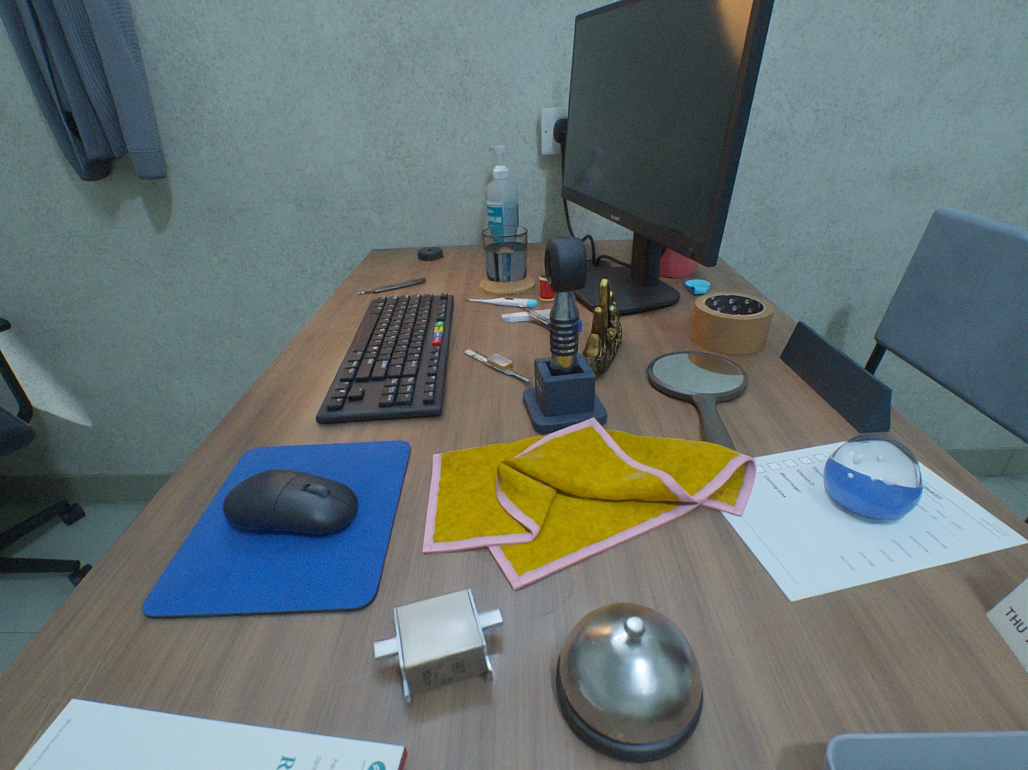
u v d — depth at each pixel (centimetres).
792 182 114.4
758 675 31.2
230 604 36.7
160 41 101.1
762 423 54.1
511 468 44.9
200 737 28.5
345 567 39.2
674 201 66.7
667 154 67.1
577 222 119.0
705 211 60.9
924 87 104.7
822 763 26.9
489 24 100.0
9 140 109.9
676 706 26.7
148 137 100.4
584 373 53.5
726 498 44.1
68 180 114.2
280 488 41.7
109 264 124.0
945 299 87.8
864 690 30.1
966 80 103.9
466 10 98.8
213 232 120.2
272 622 35.7
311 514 40.6
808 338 61.7
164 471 156.2
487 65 103.5
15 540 136.2
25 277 125.5
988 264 80.5
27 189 115.1
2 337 133.8
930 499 43.2
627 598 36.4
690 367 63.0
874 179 113.8
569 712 28.7
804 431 52.6
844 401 54.6
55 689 31.8
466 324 79.8
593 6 98.4
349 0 98.0
